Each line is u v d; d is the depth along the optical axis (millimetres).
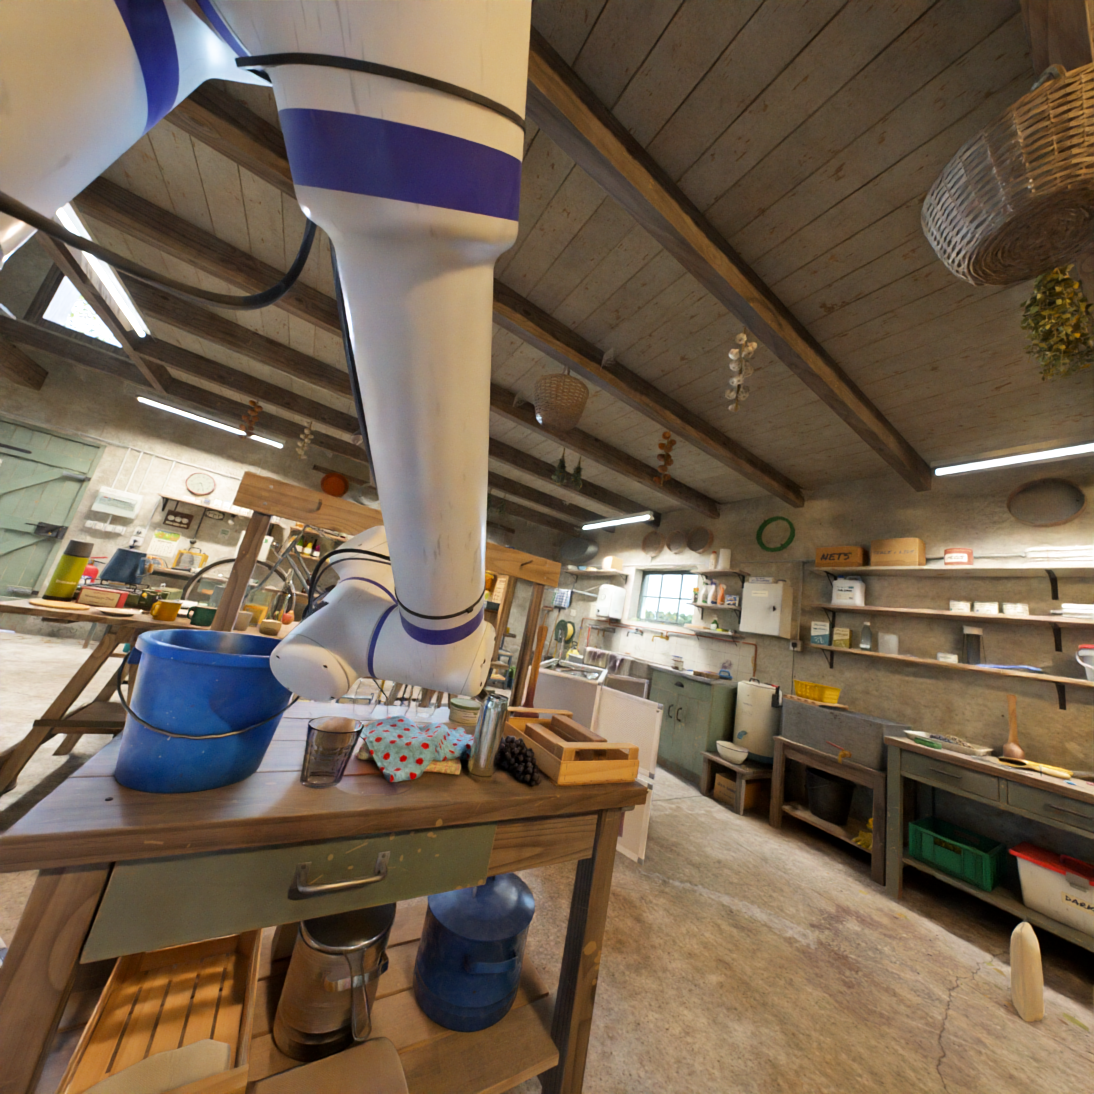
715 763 3080
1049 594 2298
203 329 2709
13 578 3727
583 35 1128
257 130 1481
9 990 414
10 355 3447
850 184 1348
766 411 2641
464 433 295
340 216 198
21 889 1152
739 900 1774
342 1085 645
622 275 1854
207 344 3174
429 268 222
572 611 6132
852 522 3249
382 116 172
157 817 467
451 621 418
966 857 1966
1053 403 2106
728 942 1499
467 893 900
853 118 1188
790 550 3606
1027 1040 1317
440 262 222
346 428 3941
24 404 3822
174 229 1996
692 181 1428
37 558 3816
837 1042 1175
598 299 2014
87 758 1885
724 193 1449
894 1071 1120
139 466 4229
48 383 3916
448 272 227
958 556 2522
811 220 1477
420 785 675
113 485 4098
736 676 3697
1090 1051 1322
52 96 140
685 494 4050
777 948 1518
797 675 3280
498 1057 748
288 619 2279
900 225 1437
